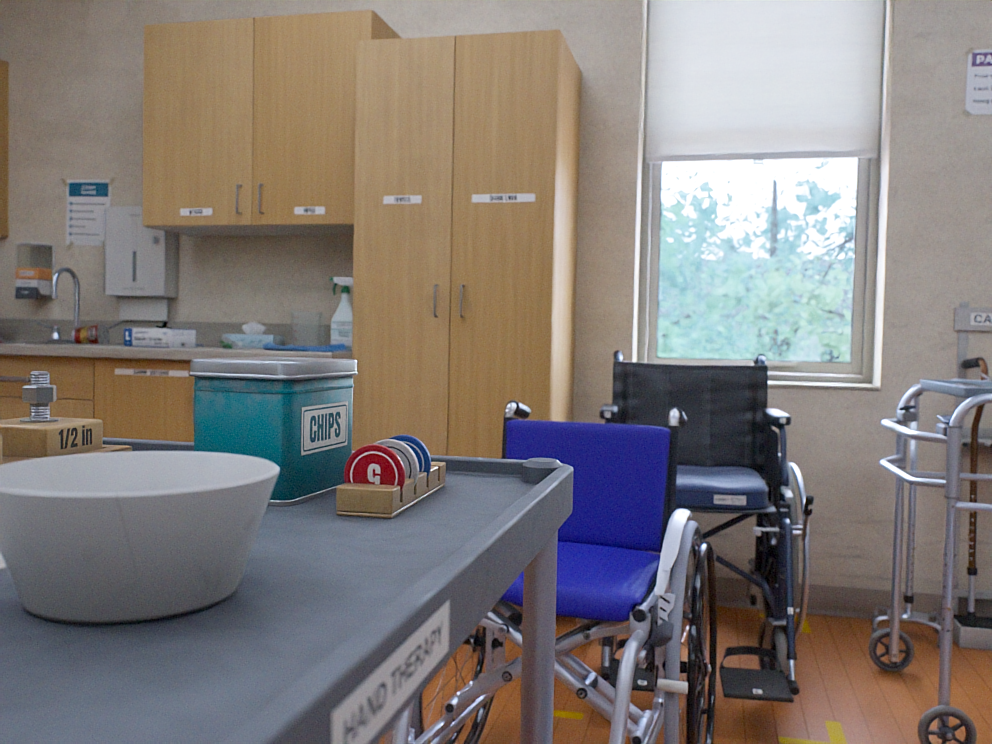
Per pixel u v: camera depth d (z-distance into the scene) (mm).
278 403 549
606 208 3357
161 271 3684
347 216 3245
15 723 242
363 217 3072
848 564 3198
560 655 1709
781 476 2775
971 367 3019
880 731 2251
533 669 662
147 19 3776
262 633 319
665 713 1568
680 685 1541
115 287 3736
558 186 2956
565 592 1614
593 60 3351
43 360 3246
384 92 3040
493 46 2948
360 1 3555
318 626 328
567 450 1979
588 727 2238
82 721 244
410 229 3034
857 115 3249
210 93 3356
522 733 670
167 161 3406
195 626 325
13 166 3952
